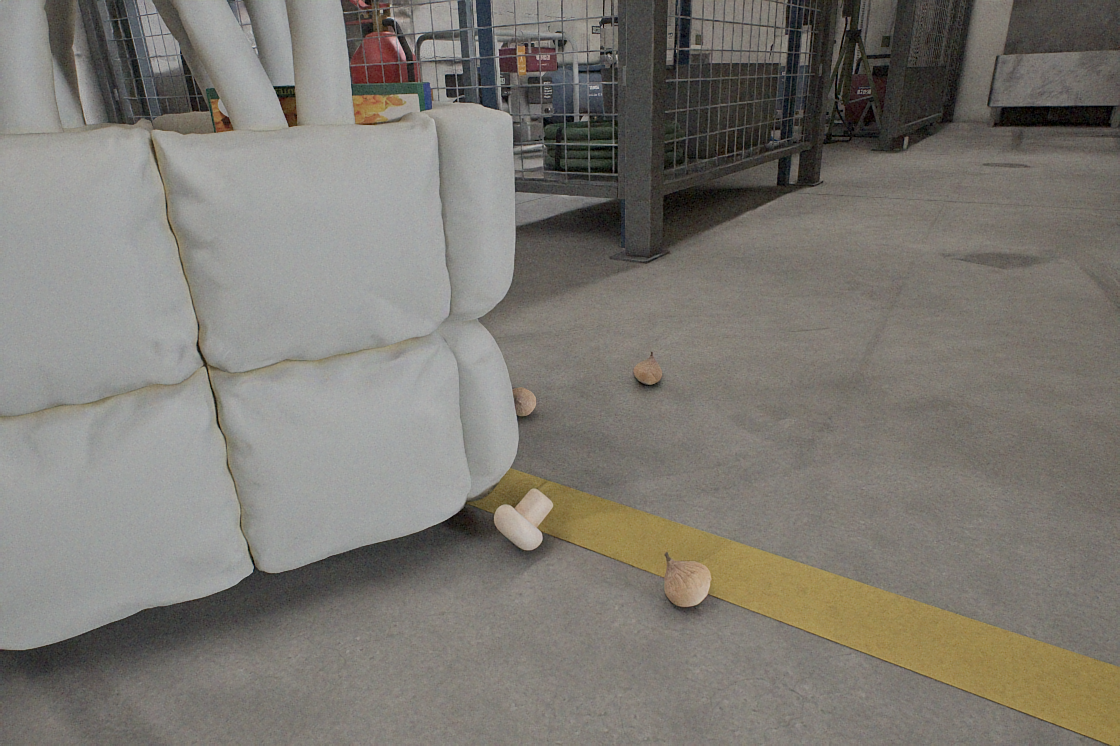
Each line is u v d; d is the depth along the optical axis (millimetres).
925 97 3077
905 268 1143
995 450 594
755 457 596
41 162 316
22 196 311
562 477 577
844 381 736
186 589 410
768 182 2090
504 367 480
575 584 454
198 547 401
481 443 480
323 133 374
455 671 390
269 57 495
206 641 417
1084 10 3603
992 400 683
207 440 390
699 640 405
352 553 492
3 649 417
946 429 631
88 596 381
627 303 1015
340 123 393
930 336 851
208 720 365
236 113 369
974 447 600
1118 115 3379
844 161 2510
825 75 1894
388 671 391
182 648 413
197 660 404
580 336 892
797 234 1409
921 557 467
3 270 314
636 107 1164
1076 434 615
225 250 355
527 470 589
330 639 416
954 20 3293
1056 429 625
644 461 596
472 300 441
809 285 1070
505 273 443
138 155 332
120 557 379
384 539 465
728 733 348
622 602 437
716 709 361
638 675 383
